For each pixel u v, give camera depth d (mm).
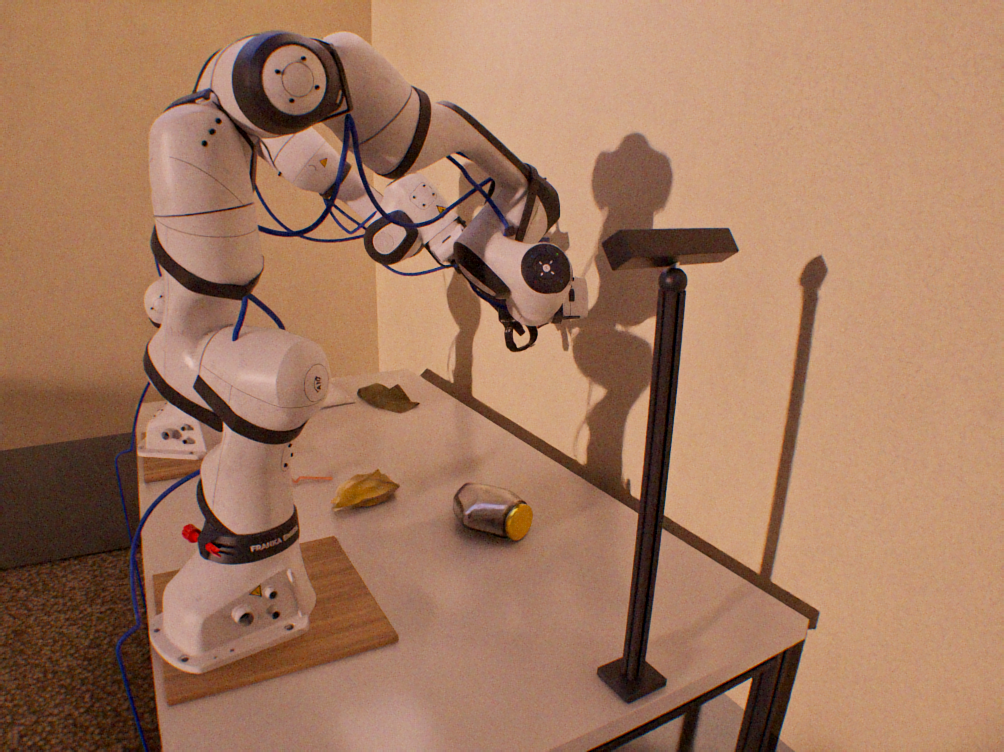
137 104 1953
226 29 2011
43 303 1981
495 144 863
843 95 750
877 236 743
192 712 682
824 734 889
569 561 1011
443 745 658
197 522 1102
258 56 588
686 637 831
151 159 633
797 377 879
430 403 1749
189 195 634
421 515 1150
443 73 1749
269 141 1172
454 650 807
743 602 902
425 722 689
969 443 672
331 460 1375
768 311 910
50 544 2181
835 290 807
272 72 594
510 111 1464
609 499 1218
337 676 754
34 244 1921
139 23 1883
